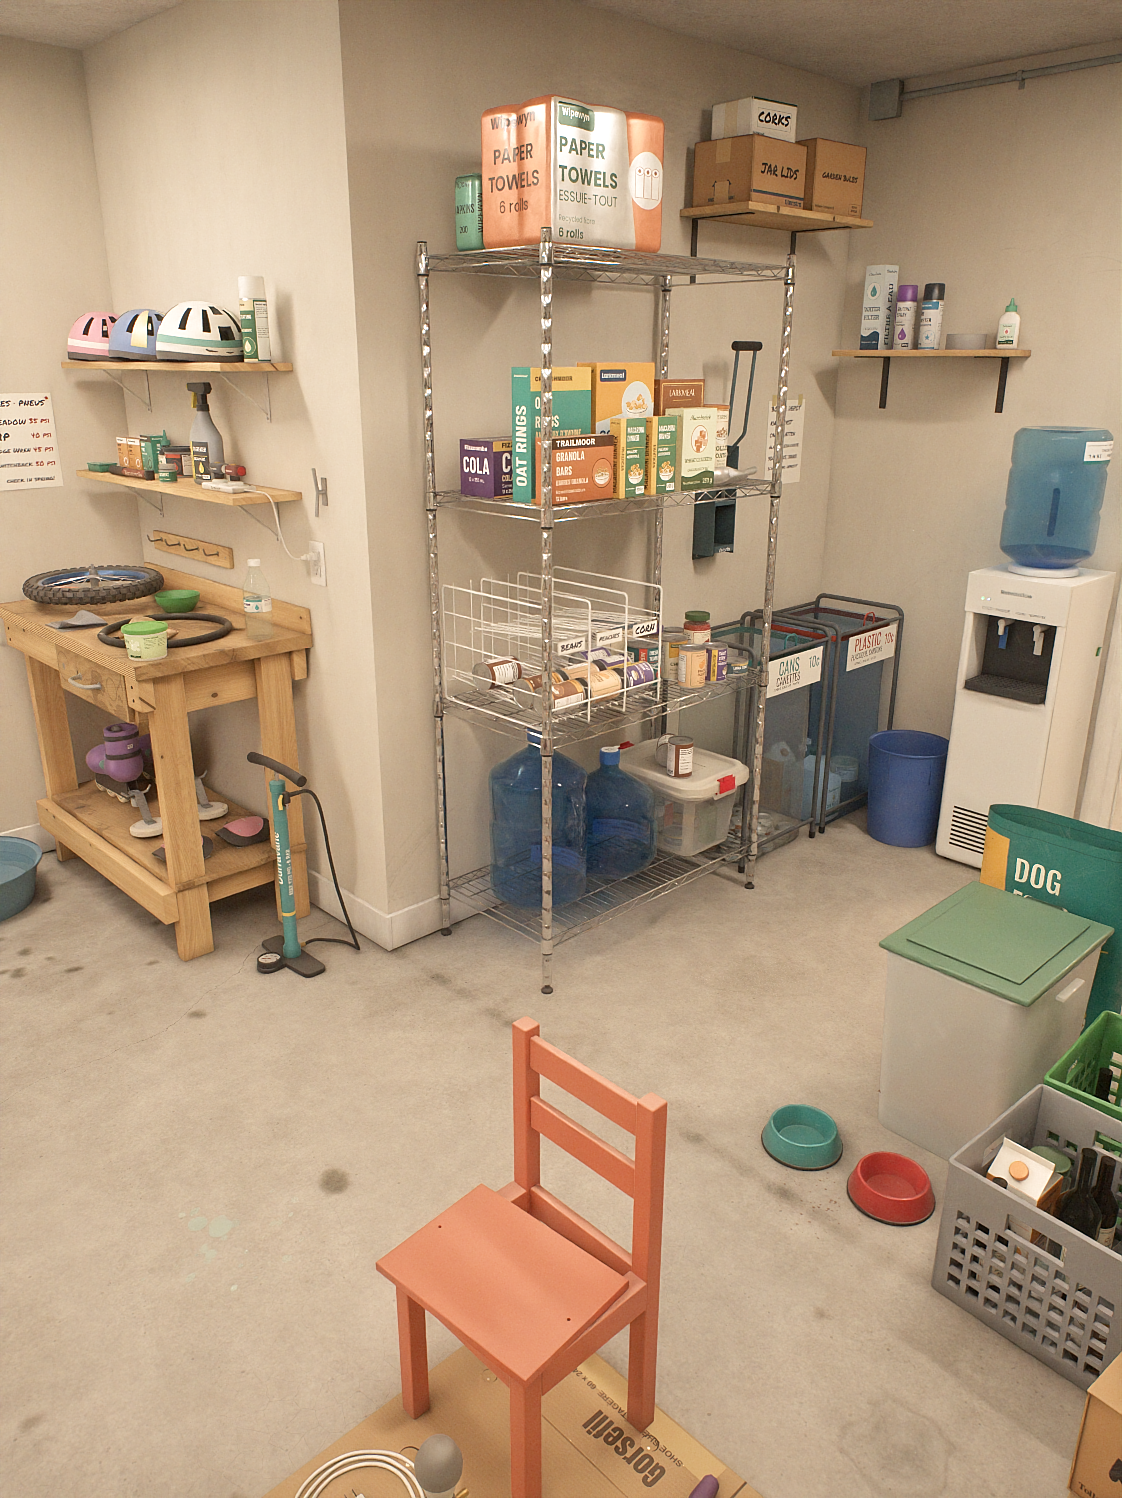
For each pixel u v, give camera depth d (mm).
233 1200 2172
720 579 3736
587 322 3042
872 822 3803
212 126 2795
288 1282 1980
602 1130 2372
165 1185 2211
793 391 3764
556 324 2967
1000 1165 1963
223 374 2800
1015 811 2547
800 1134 2349
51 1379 1791
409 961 3034
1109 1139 2042
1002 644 3406
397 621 2839
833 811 3950
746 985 2922
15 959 3039
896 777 3667
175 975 2963
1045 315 3372
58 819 3426
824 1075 2555
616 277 3076
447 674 2998
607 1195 2188
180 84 2858
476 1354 1534
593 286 3025
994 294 3467
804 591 4107
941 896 3408
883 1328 1889
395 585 2807
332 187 2496
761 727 3276
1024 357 3445
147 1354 1836
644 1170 1542
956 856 3604
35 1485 1623
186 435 3275
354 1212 2143
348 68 2389
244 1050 2643
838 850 3725
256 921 3247
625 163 2413
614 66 2891
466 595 2978
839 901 3375
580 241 2381
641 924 3235
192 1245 2062
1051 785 3408
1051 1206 1956
